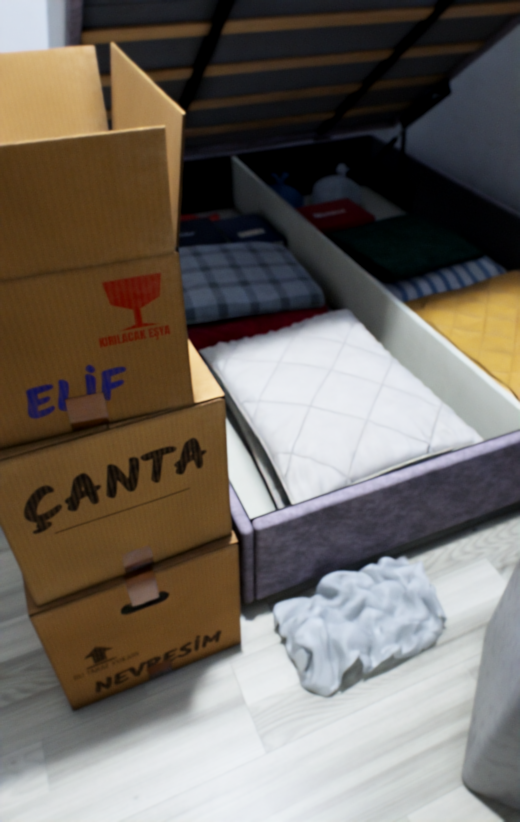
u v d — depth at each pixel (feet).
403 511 4.416
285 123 8.151
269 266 6.970
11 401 2.441
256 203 8.647
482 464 4.451
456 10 6.187
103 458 2.773
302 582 4.471
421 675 4.144
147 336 2.484
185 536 3.381
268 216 8.366
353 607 4.260
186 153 8.247
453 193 8.378
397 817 3.511
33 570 3.023
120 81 2.773
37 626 3.260
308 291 6.642
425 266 7.031
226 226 8.260
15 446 2.591
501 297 6.379
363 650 4.055
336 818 3.506
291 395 4.946
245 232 8.121
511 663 3.110
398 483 4.155
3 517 2.733
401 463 4.650
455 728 3.884
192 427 2.892
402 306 5.913
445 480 4.382
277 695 4.037
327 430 4.645
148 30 5.199
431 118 9.390
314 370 5.140
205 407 2.848
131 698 4.019
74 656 3.567
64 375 2.456
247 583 4.166
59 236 2.084
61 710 3.958
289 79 6.936
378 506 4.235
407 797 3.588
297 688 4.072
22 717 3.923
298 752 3.774
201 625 3.939
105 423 2.681
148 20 5.122
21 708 3.966
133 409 2.691
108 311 2.349
